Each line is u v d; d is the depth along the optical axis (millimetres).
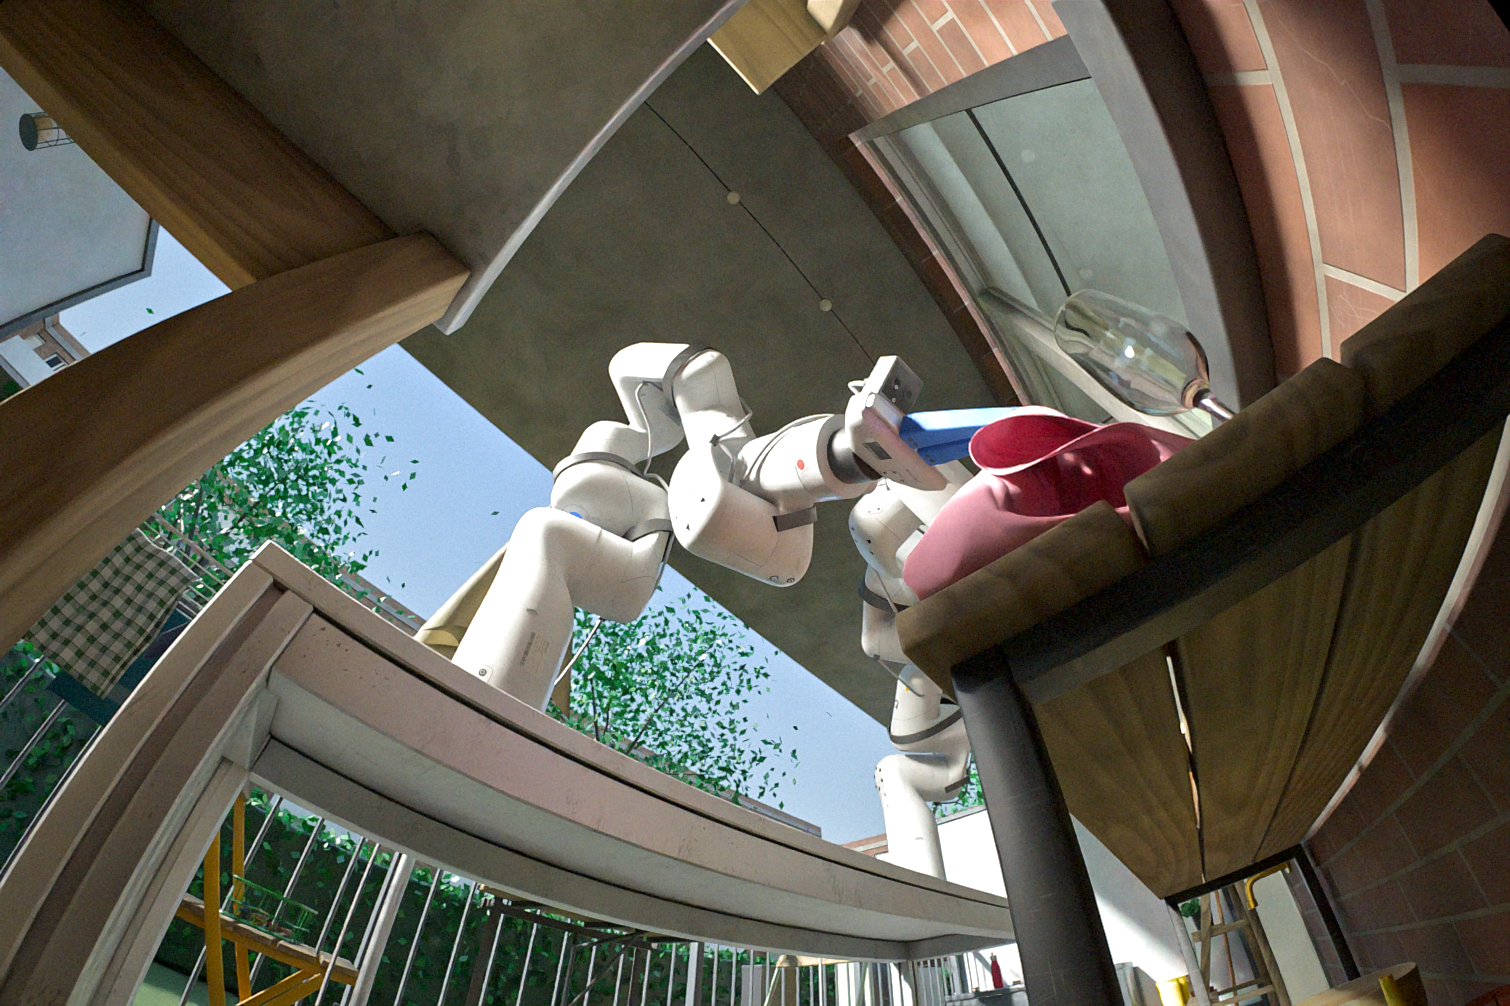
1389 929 289
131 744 112
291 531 7075
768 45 497
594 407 2241
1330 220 146
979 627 166
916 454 380
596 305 1938
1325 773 314
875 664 3388
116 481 94
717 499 434
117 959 152
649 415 705
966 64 370
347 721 195
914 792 834
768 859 339
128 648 592
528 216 265
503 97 219
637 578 540
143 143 130
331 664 195
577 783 265
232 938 443
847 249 1768
